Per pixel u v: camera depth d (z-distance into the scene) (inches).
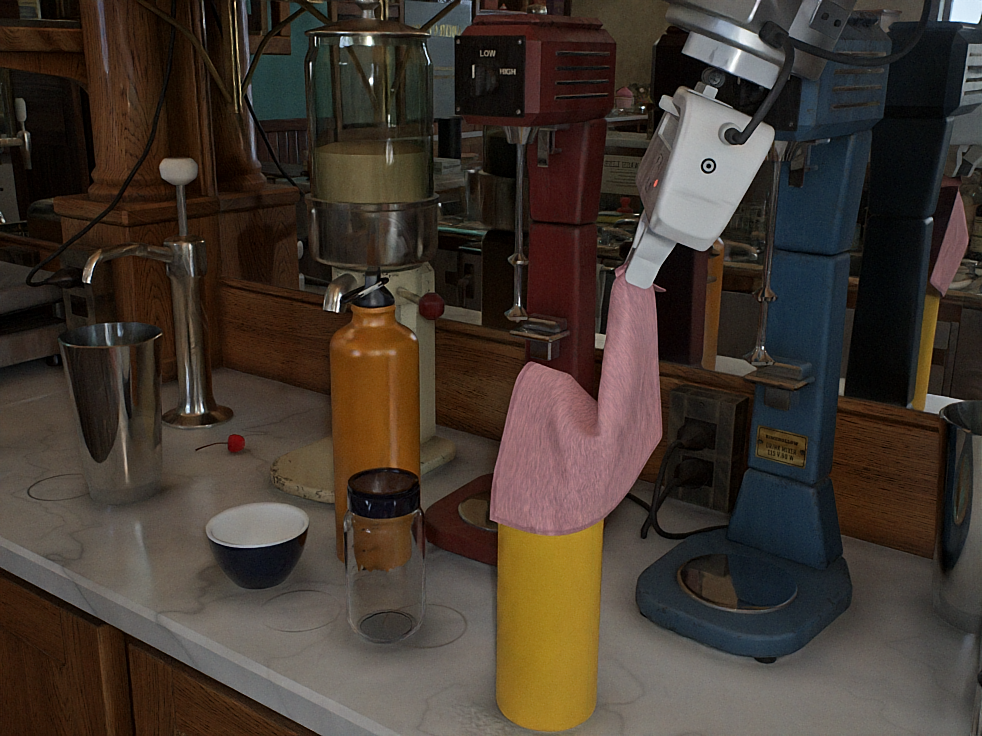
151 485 43.46
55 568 38.02
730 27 22.78
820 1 22.55
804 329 34.41
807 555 36.11
